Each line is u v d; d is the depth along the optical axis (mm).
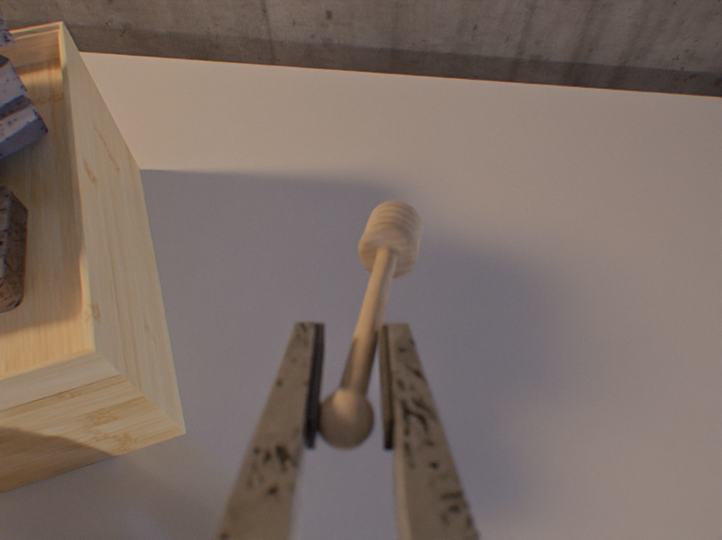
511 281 439
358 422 107
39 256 298
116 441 343
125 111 532
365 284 436
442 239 459
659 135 523
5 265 273
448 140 517
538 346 410
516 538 343
